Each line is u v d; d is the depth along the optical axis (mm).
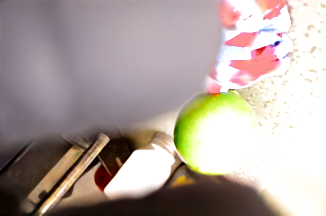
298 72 162
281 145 225
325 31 134
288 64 157
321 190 646
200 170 187
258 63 158
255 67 158
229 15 137
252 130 184
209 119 178
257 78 168
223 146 176
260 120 217
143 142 432
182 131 187
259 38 148
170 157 343
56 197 260
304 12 133
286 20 139
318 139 711
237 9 134
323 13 129
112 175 447
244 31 144
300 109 183
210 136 176
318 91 163
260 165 270
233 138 176
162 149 340
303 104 178
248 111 187
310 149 699
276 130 214
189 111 189
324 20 131
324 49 142
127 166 327
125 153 450
